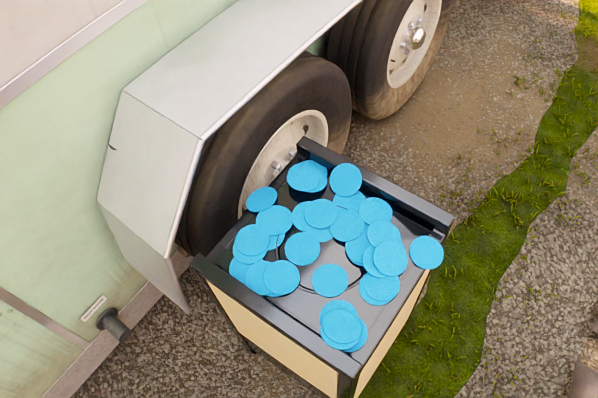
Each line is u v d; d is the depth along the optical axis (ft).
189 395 4.279
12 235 2.849
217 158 3.294
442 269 4.934
